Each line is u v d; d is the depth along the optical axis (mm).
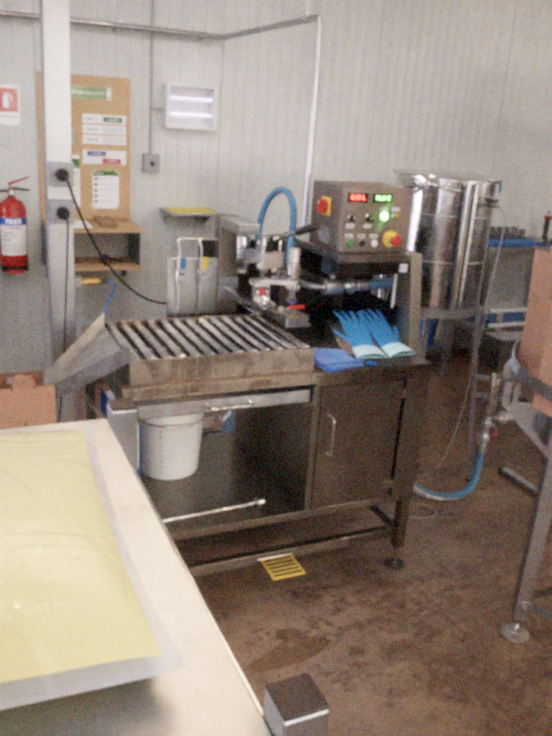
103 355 2247
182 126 4061
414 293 2615
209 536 2906
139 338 2299
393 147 4739
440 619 2503
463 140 4947
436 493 3304
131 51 3877
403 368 2475
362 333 2637
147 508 648
